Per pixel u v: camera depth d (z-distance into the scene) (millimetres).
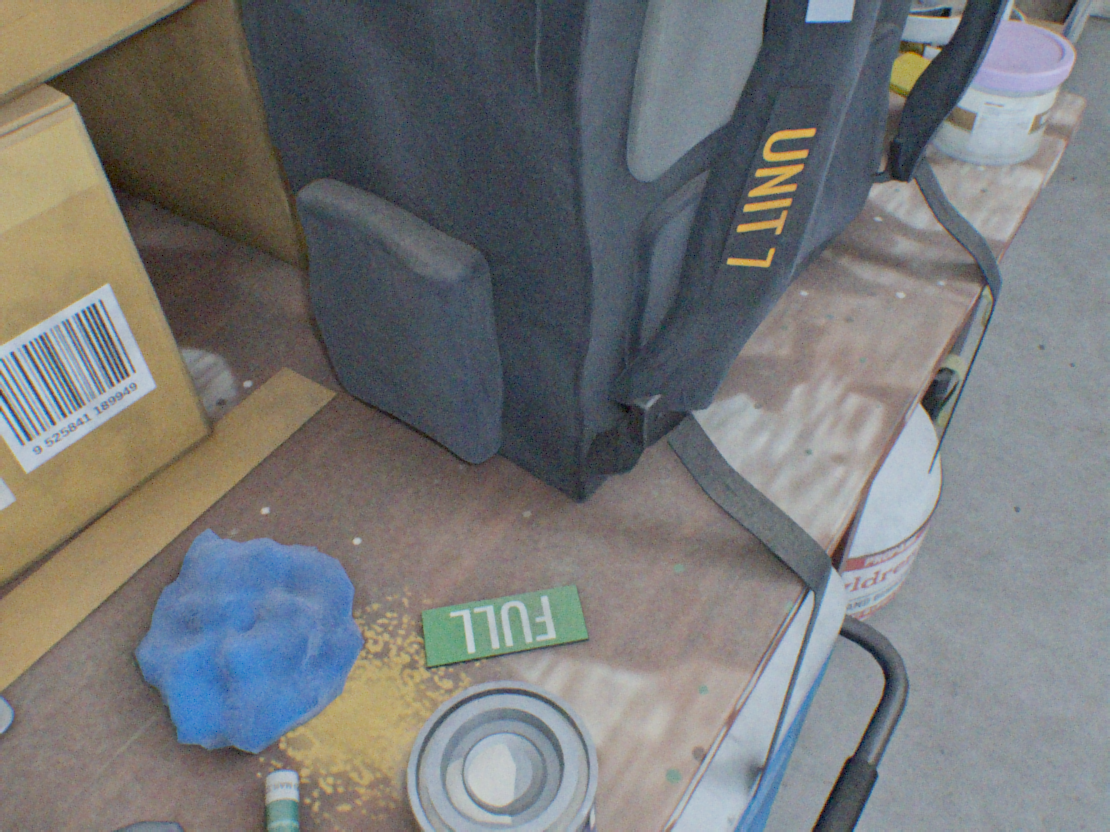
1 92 438
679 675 489
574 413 518
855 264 708
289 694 453
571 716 398
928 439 1150
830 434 596
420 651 503
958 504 1477
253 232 730
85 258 487
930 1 1142
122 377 537
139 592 534
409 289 474
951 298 679
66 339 499
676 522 554
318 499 574
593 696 483
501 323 504
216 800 453
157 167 748
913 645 1317
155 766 466
